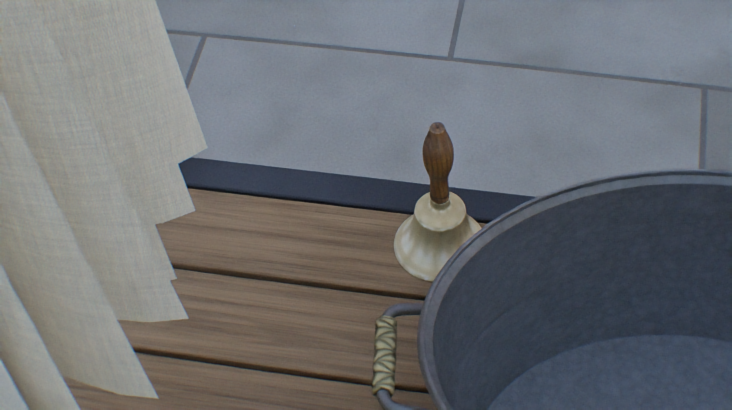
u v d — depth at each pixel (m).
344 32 2.446
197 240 1.227
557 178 2.212
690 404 1.093
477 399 1.074
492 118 2.300
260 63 2.406
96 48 0.578
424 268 1.185
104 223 0.580
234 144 2.287
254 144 2.285
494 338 1.059
